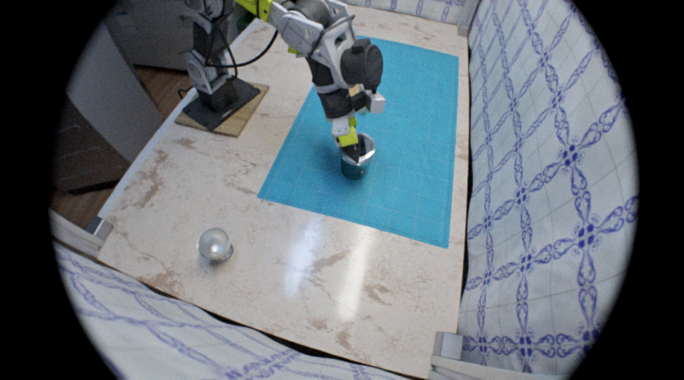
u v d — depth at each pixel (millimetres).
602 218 207
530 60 412
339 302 455
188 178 573
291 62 788
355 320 441
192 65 529
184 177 574
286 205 547
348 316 444
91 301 178
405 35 887
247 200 550
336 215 537
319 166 597
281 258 491
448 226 532
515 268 330
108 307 194
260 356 261
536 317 255
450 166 607
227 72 615
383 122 671
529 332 261
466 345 398
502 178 432
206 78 560
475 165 593
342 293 463
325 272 481
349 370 331
